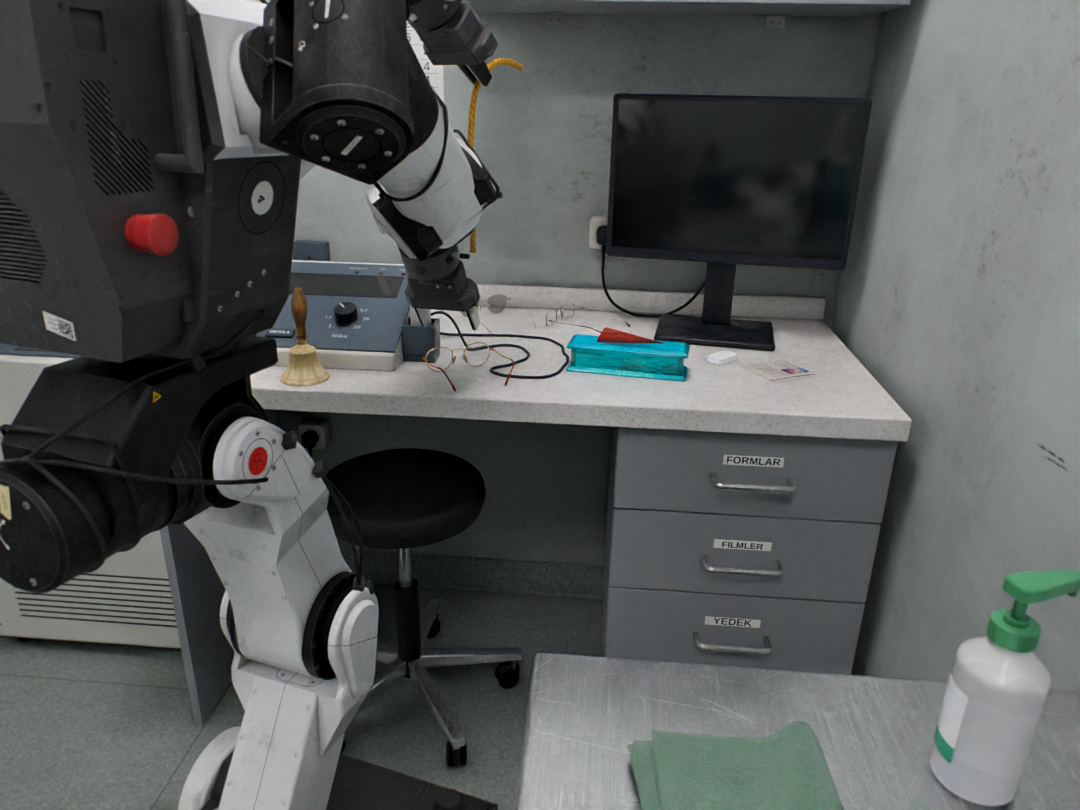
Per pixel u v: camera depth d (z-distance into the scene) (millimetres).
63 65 546
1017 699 539
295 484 891
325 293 1546
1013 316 1024
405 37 648
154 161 629
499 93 1713
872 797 584
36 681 1817
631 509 1402
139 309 638
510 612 2087
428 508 1483
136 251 626
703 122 1537
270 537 907
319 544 1019
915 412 1325
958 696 568
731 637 1479
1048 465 928
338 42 597
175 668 1866
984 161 1124
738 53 1645
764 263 1607
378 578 2196
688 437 1340
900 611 1347
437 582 2184
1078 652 854
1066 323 906
